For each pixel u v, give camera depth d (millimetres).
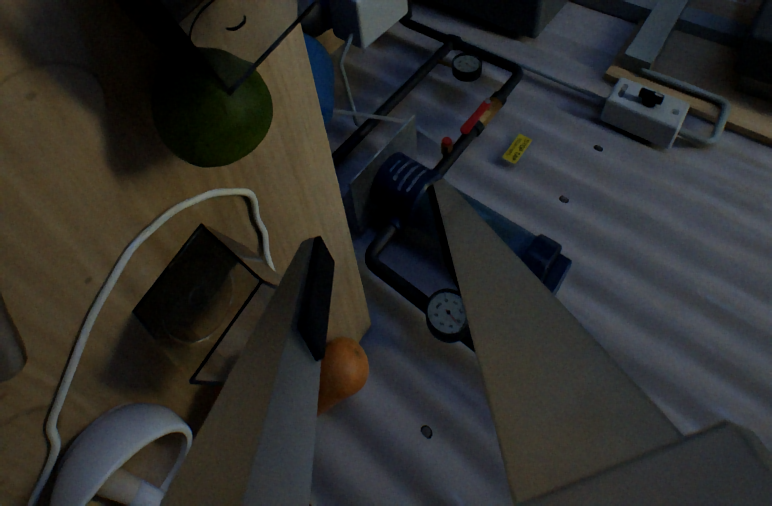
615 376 57
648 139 1030
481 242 93
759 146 1012
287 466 76
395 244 922
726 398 719
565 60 1234
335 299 658
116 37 292
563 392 58
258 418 77
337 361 650
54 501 352
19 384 327
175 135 291
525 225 935
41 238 301
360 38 988
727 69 1139
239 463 70
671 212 934
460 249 94
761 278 822
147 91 321
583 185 976
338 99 1218
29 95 265
